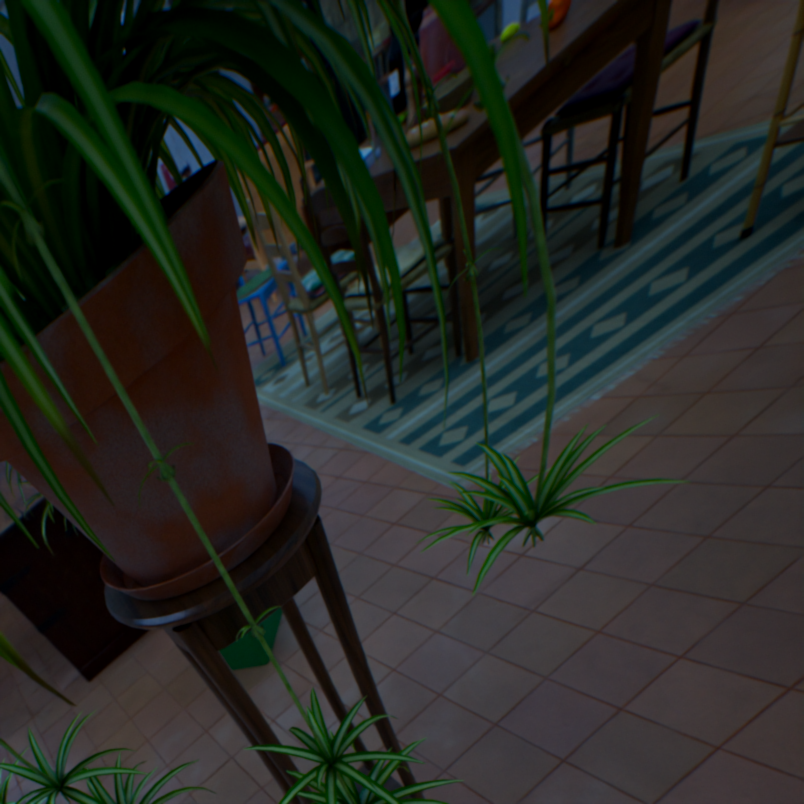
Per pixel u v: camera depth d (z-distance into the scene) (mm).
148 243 237
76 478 451
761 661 1235
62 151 335
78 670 2577
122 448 426
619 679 1361
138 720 2249
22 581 2239
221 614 569
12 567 2191
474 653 1622
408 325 2916
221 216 377
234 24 235
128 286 346
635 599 1473
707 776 1150
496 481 2037
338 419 2990
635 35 2126
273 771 1025
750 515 1459
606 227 2587
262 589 571
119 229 355
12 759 2556
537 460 1993
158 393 404
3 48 6310
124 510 476
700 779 1152
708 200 2411
